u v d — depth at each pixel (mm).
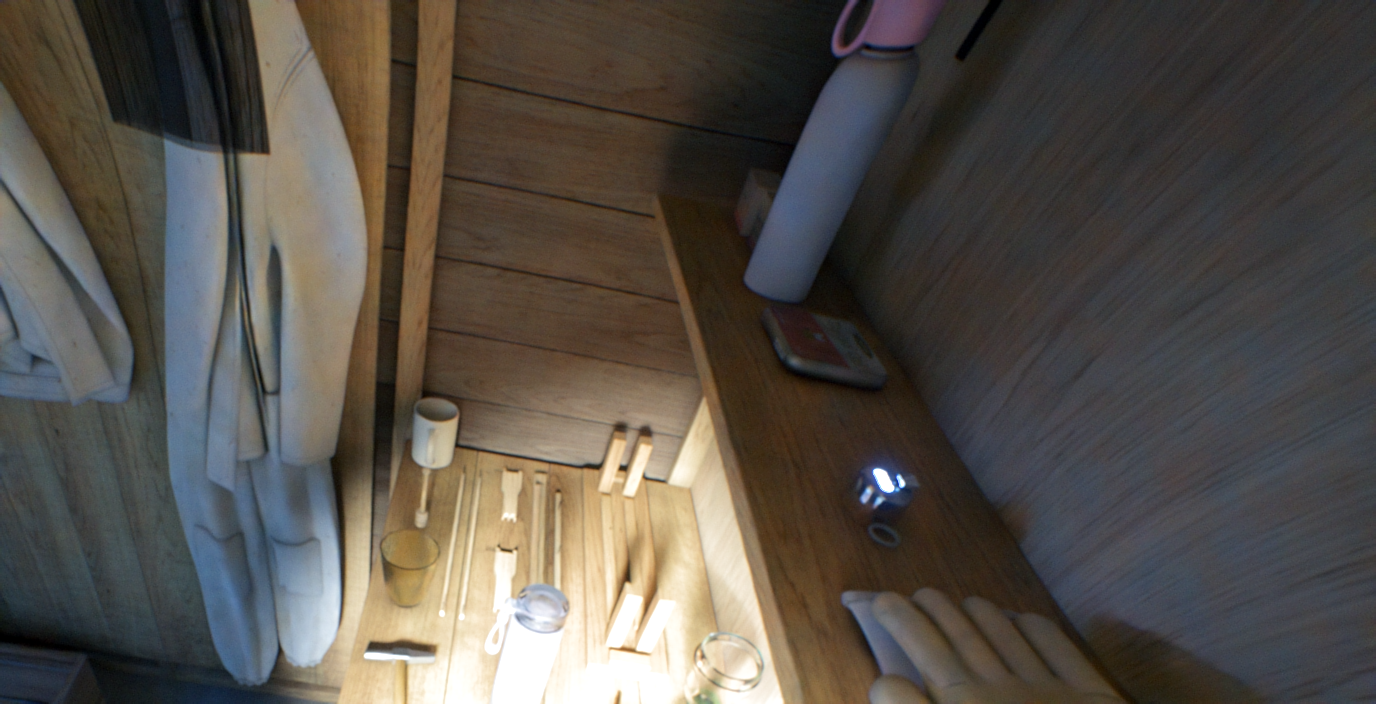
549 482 1337
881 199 835
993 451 591
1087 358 529
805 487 552
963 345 649
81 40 952
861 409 657
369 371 1244
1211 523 440
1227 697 417
